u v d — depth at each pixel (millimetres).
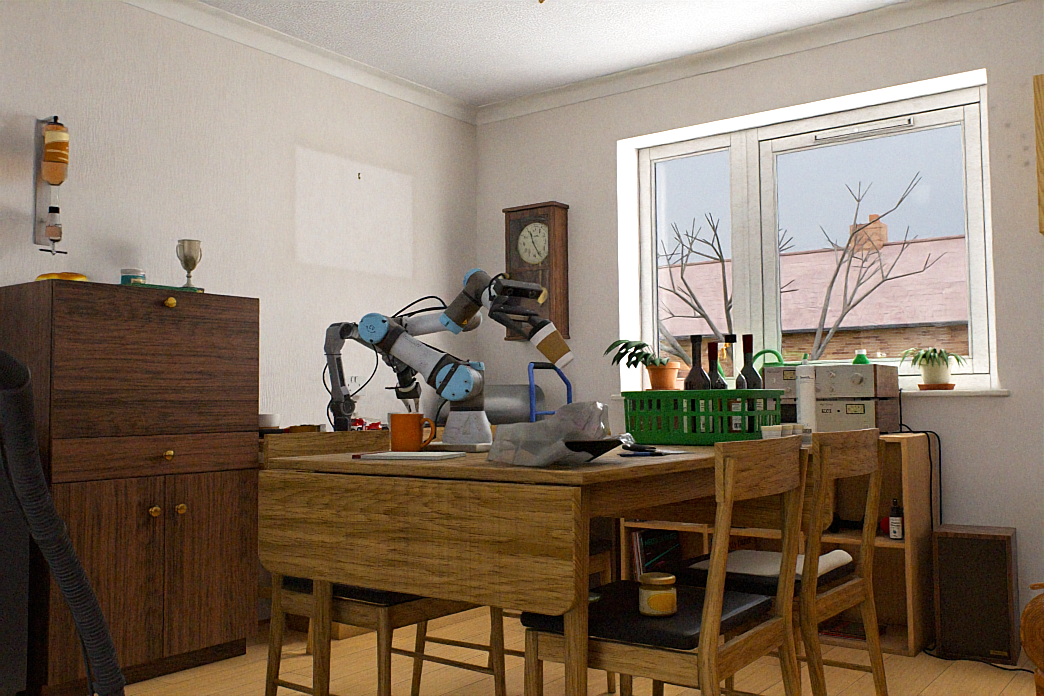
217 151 3803
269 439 2427
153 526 3075
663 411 2661
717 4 3754
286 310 4044
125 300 3031
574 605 1673
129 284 3072
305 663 3267
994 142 3601
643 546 3947
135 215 3508
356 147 4407
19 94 3192
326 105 4272
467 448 2357
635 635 1780
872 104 4059
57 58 3301
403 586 1898
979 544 3228
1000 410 3552
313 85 4217
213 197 3779
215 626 3242
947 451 3654
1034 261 3505
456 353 4906
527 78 4589
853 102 4028
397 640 3569
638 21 3914
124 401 3014
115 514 2974
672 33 4045
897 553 3675
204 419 3242
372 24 3918
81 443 2897
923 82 3783
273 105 4036
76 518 2875
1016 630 3217
